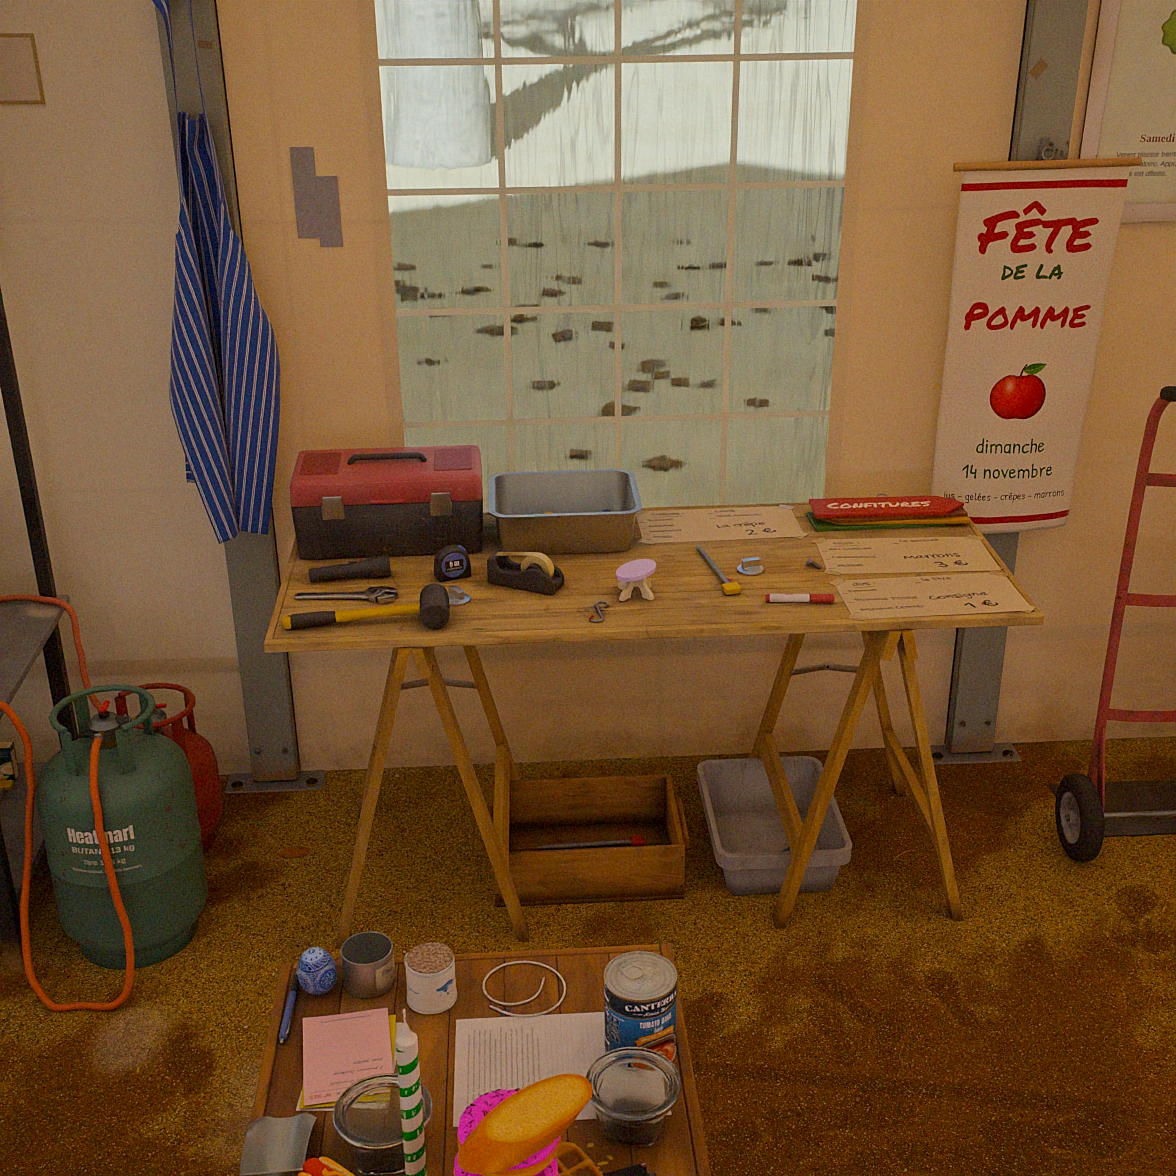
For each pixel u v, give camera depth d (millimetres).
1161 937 3226
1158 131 3281
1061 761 3865
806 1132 2728
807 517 3375
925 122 3256
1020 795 3722
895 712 3881
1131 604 3304
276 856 3503
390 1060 1818
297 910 3319
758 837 3555
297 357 3375
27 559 3542
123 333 3330
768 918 3284
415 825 3614
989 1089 2824
